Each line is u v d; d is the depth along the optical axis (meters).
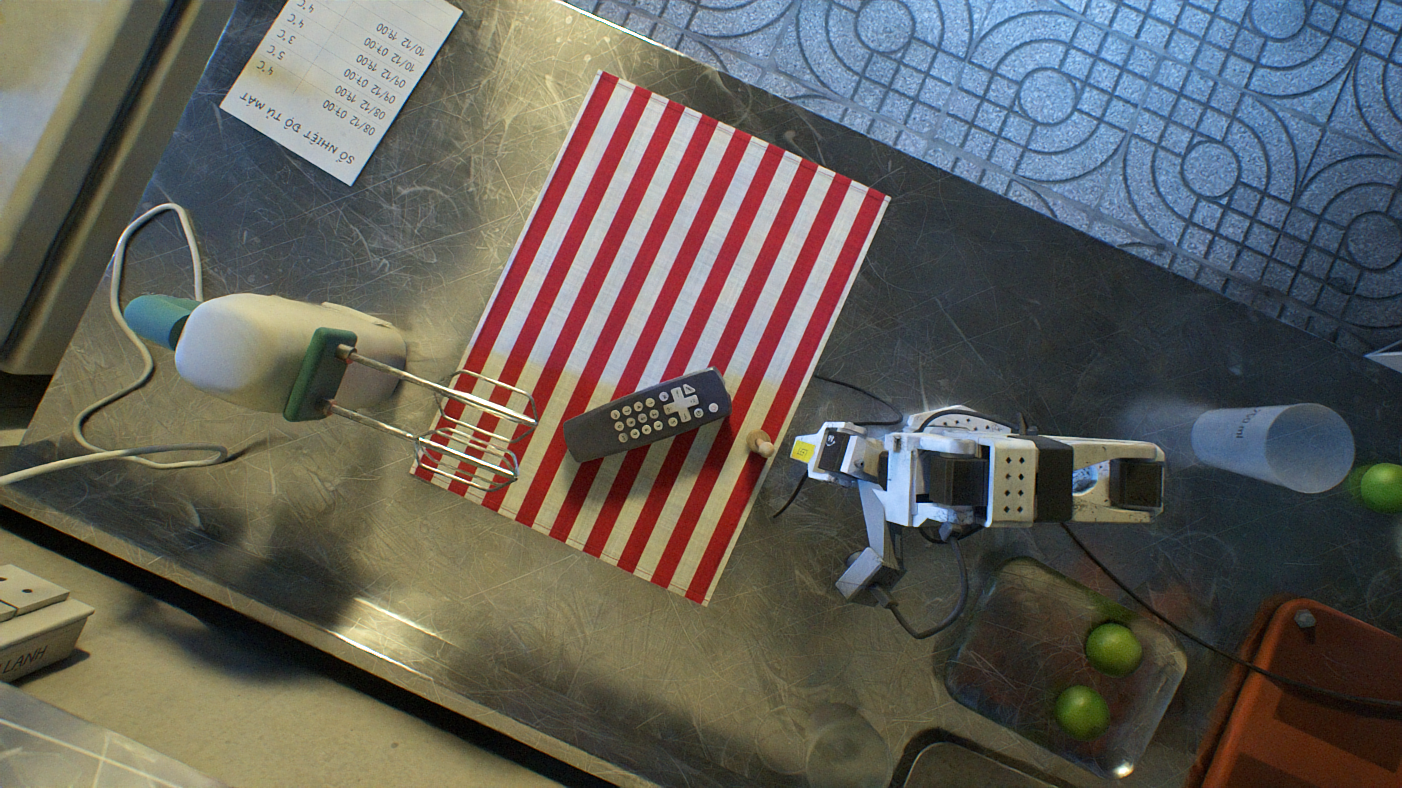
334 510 0.641
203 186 0.651
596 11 1.534
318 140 0.650
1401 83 1.530
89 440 0.643
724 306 0.646
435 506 0.641
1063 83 1.529
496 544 0.640
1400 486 0.620
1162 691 0.626
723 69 1.529
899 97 1.528
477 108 0.654
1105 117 1.527
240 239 0.650
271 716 0.504
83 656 0.482
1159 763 0.633
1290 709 0.619
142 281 0.648
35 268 0.692
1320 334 1.510
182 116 0.654
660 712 0.634
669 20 1.533
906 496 0.443
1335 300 1.513
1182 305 0.648
